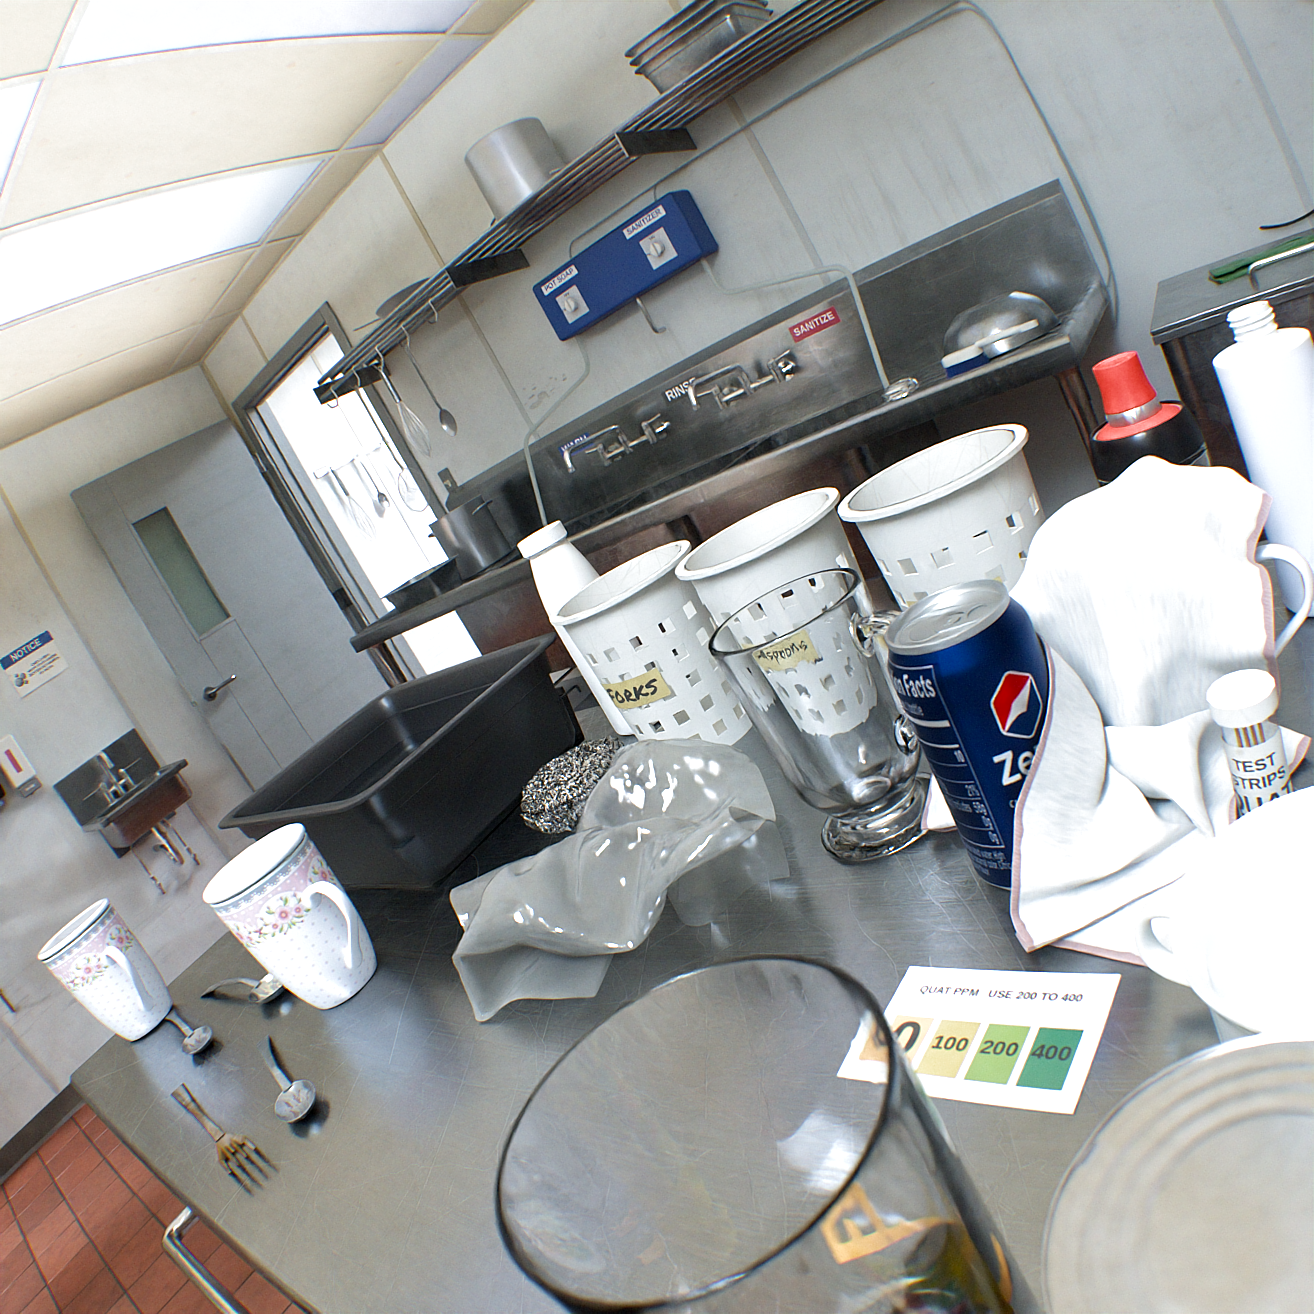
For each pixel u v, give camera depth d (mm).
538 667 772
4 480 3071
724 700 637
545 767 708
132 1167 2230
